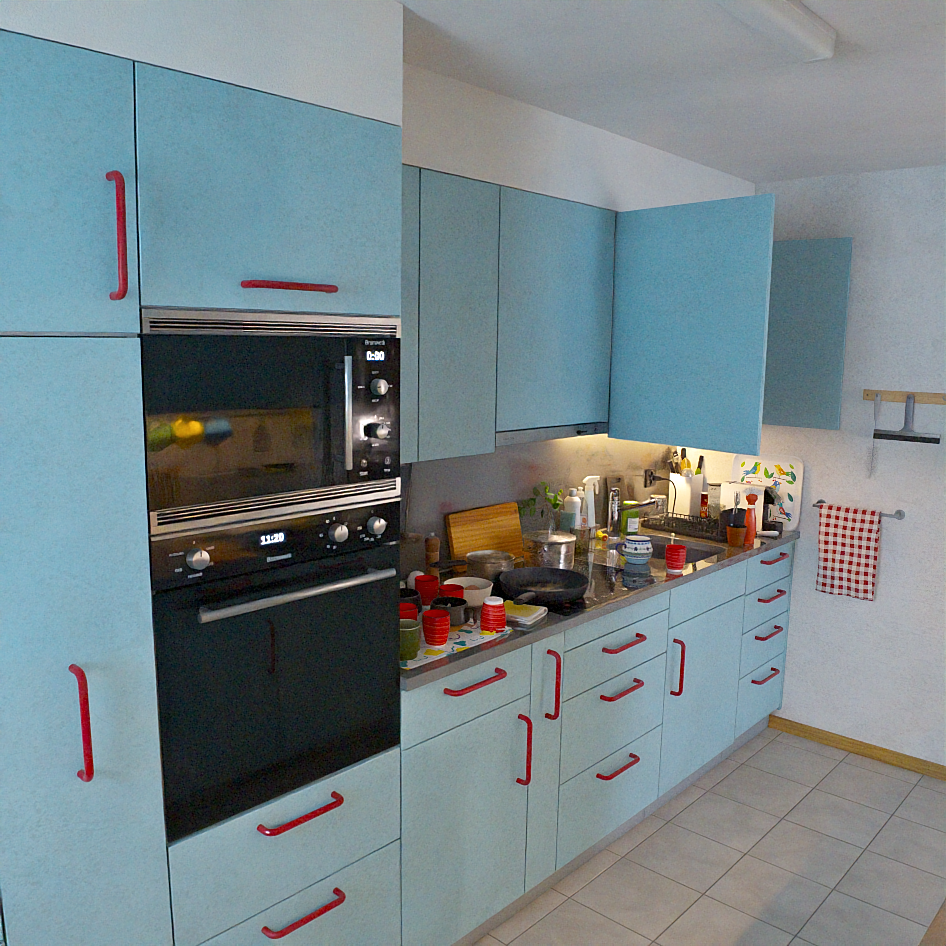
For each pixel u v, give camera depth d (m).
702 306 2.692
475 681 2.203
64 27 1.287
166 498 1.516
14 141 1.255
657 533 3.593
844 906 2.583
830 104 2.426
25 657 1.358
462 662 2.126
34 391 1.323
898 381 3.341
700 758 3.251
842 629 3.594
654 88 2.332
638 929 2.483
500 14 1.822
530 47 2.027
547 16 1.828
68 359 1.356
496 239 2.478
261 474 1.658
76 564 1.404
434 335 2.340
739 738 3.630
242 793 1.710
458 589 2.470
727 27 1.862
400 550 2.786
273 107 1.575
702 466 3.963
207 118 1.481
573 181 2.714
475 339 2.462
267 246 1.603
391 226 1.821
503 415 2.592
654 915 2.547
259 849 1.750
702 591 3.091
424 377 2.331
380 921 2.044
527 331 2.630
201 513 1.578
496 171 2.447
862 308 3.404
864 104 2.411
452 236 2.346
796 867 2.789
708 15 1.796
